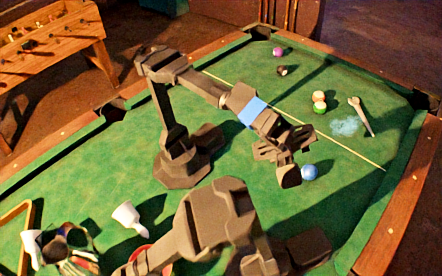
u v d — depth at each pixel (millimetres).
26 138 2194
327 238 727
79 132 1043
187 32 3470
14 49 1697
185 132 867
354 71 1277
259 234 407
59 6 2358
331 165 912
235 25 3542
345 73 1312
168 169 879
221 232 331
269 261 523
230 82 1289
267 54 1467
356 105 1098
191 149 892
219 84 562
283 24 2980
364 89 1212
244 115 509
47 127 2284
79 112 2406
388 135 994
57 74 2979
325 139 1000
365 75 1237
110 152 1010
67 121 2324
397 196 755
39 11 2225
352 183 852
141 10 4304
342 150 957
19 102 2631
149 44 3295
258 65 1387
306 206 808
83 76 2874
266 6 2914
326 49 1415
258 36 1705
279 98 1186
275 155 591
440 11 4288
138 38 3460
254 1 3070
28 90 2791
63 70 3034
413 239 1373
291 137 535
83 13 1994
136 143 1037
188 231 365
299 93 1206
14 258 691
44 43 1868
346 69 1316
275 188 863
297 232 749
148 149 1012
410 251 1324
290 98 1183
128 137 1063
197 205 366
